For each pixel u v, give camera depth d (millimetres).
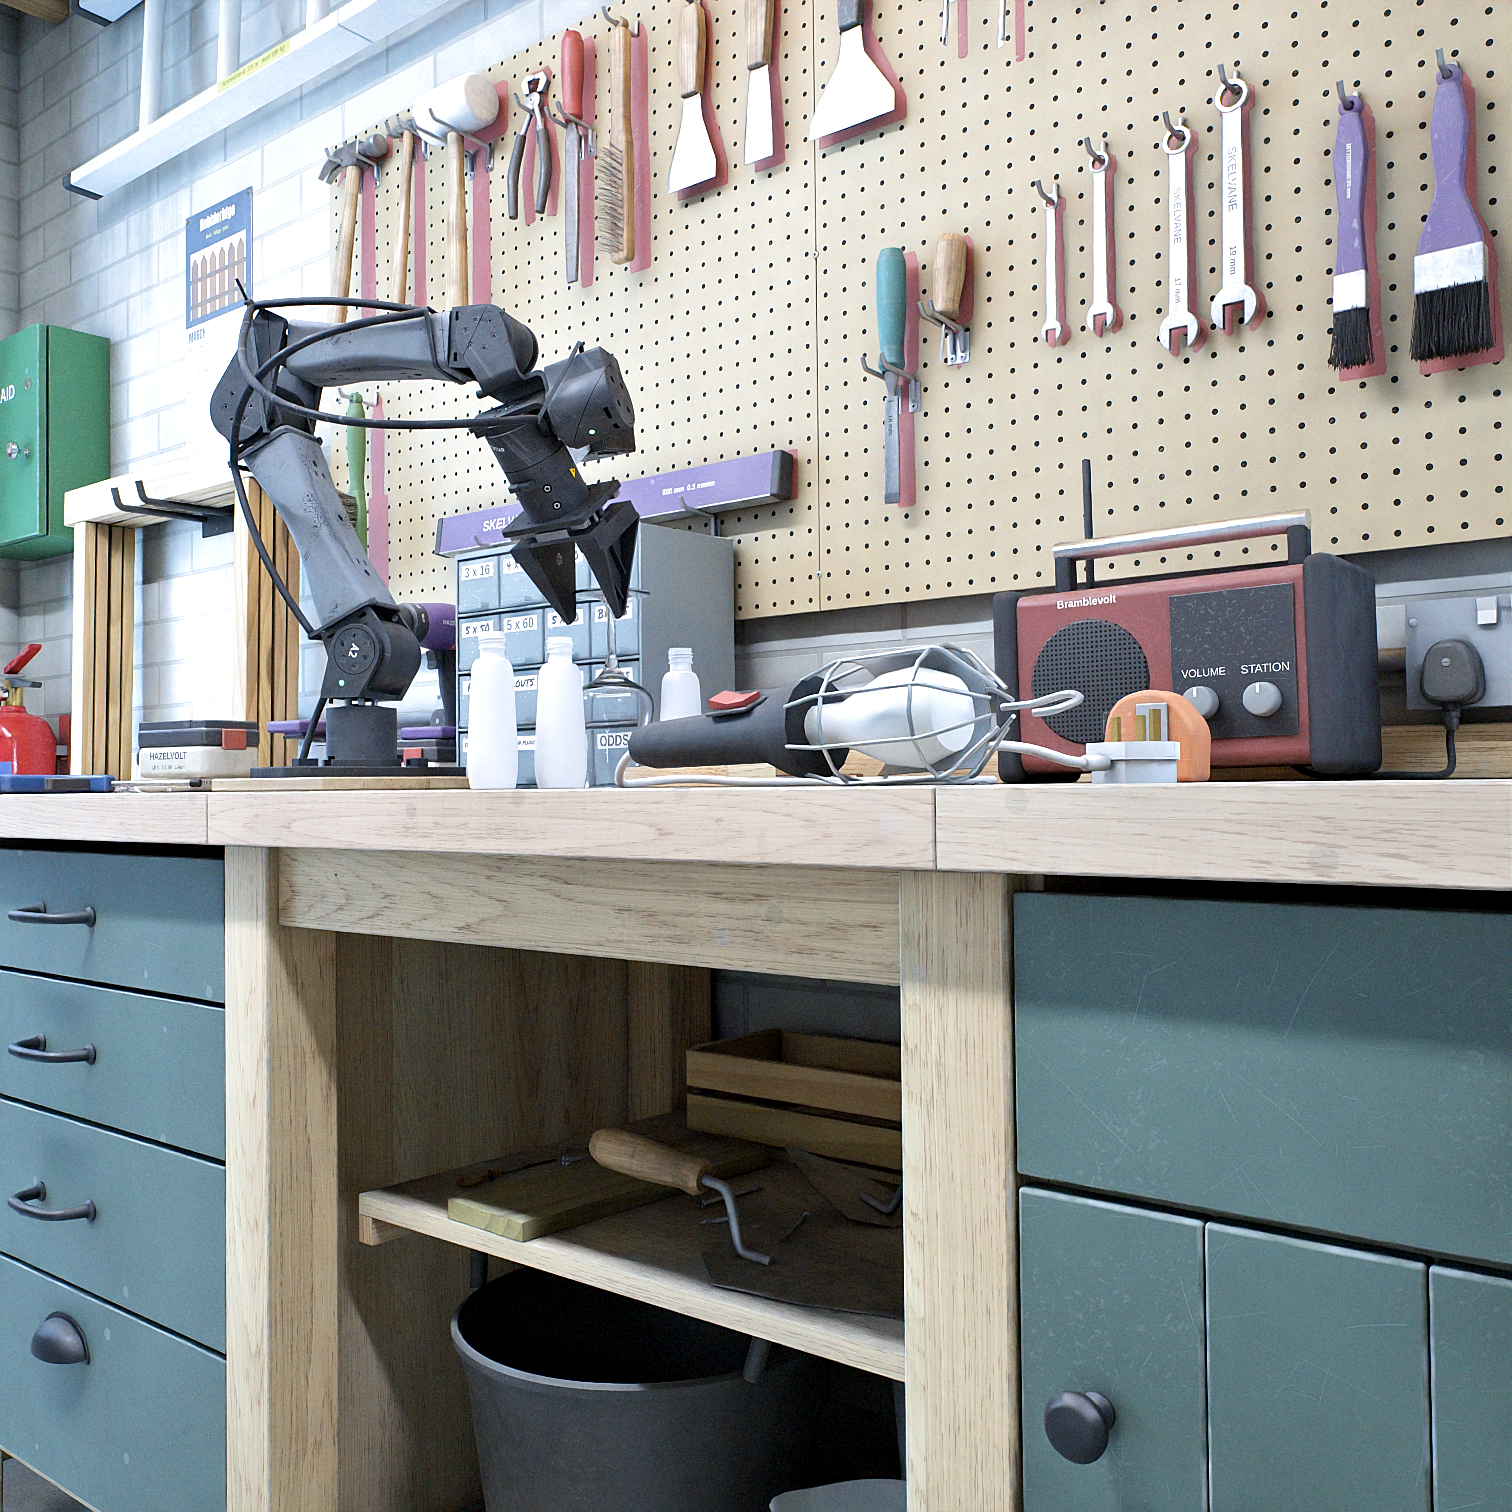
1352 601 1107
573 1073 1592
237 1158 1259
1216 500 1282
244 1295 1250
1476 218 1122
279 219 2304
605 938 981
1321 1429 664
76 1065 1459
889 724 815
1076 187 1373
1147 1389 719
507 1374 1146
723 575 1621
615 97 1721
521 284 1888
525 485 1297
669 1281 1057
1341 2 1216
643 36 1747
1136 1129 724
